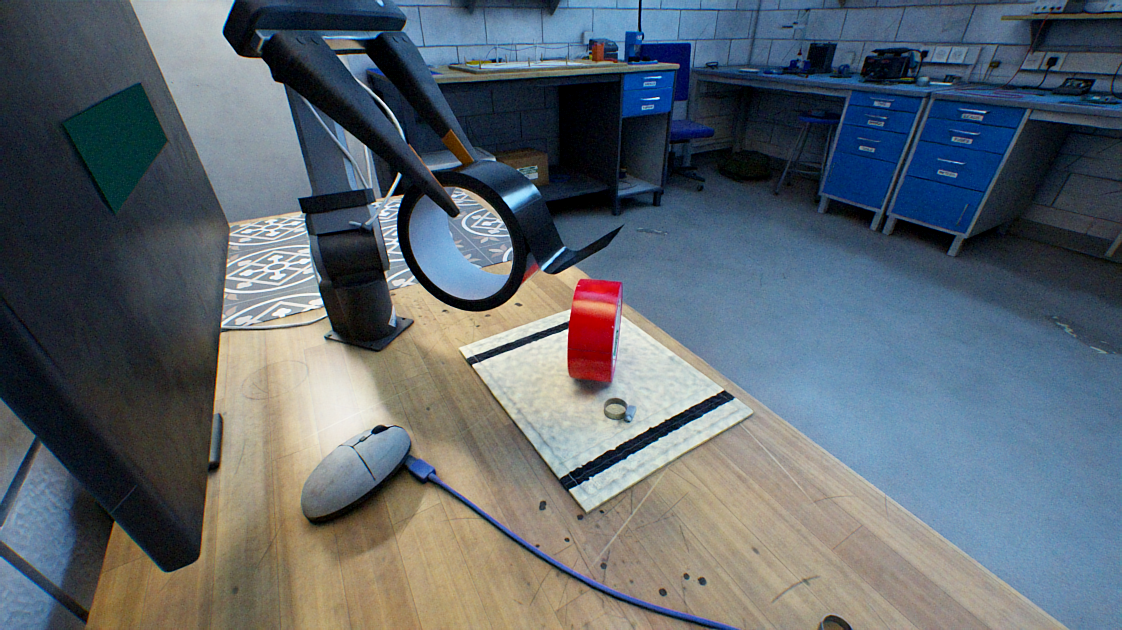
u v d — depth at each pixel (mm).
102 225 246
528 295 734
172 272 330
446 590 351
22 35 228
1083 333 1925
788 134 3920
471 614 337
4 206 172
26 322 163
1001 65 2670
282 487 430
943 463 1360
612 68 2570
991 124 2253
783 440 477
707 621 329
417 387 549
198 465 267
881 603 342
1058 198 2625
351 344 620
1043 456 1380
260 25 226
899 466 1351
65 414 174
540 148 3400
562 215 3140
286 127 1161
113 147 294
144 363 241
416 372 572
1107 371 1715
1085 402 1575
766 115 4046
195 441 273
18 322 159
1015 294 2203
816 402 1581
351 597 347
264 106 1119
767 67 3797
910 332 1936
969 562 368
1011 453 1390
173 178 415
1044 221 2703
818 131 3693
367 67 2614
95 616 337
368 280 588
